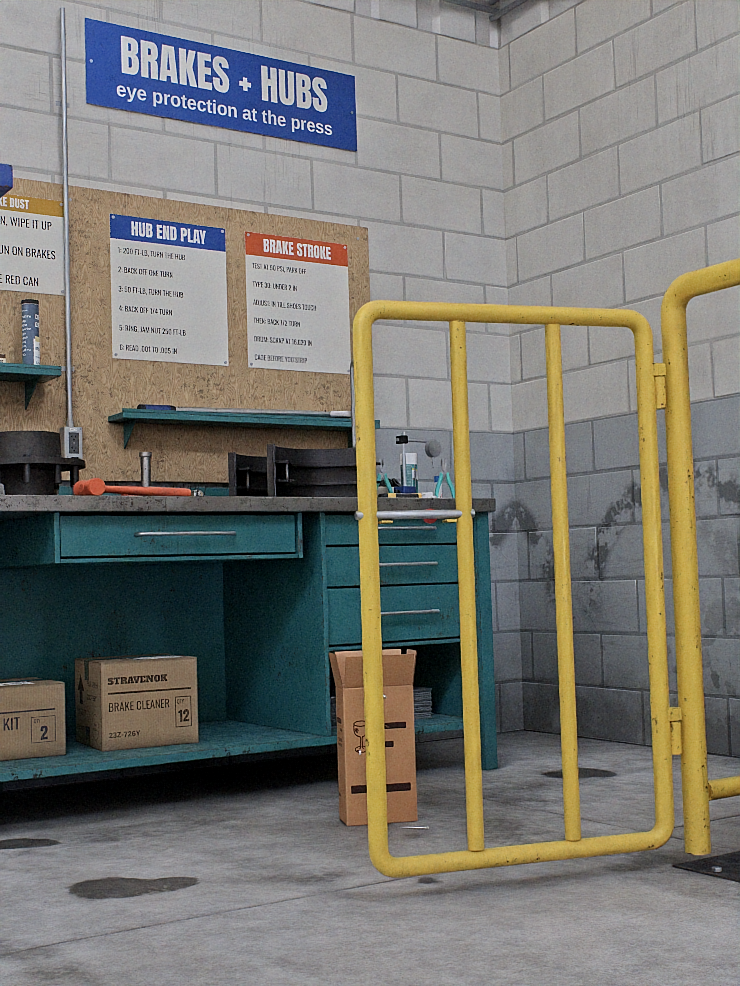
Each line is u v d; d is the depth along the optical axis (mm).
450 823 3401
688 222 4581
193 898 2688
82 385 4354
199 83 4689
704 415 4513
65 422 4313
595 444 4970
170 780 4285
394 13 5200
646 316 4747
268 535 3927
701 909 2477
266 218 4787
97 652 4311
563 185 5135
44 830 3483
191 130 4669
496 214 5420
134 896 2721
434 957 2222
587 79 5021
